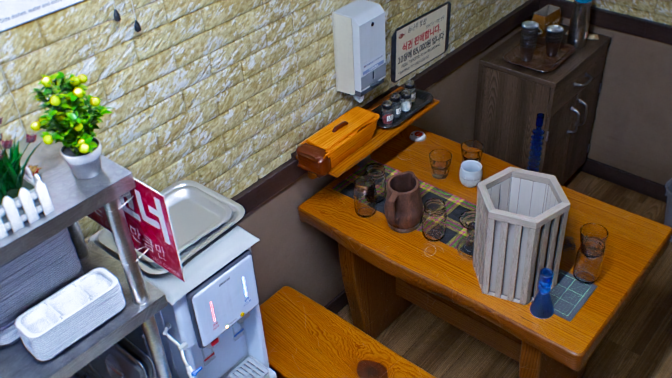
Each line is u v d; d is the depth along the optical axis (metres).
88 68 1.740
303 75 2.374
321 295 2.985
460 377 2.821
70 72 1.706
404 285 2.908
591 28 3.439
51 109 1.332
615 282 2.191
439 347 2.946
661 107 3.400
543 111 3.153
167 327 1.802
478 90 3.335
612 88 3.520
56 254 1.530
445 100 3.195
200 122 2.092
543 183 2.108
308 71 2.386
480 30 3.208
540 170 3.326
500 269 2.091
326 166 2.328
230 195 2.313
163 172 2.054
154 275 1.747
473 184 2.573
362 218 2.490
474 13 3.110
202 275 1.747
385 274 2.842
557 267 2.133
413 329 3.029
